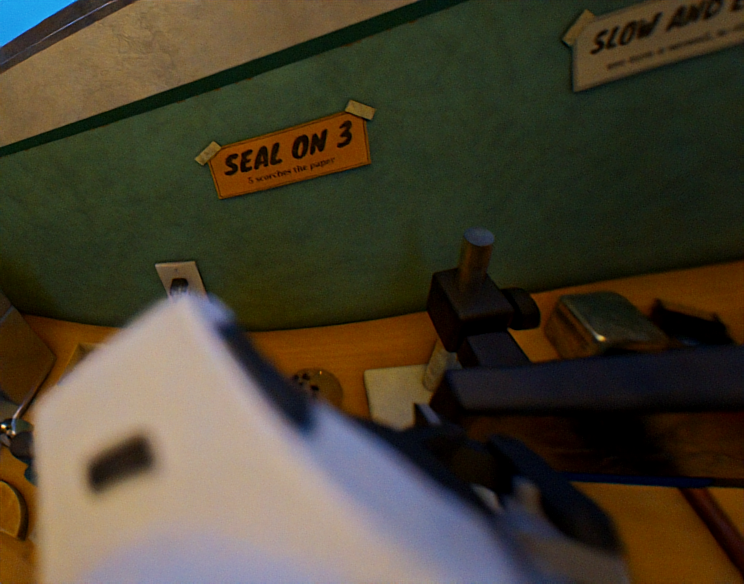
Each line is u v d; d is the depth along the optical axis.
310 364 0.298
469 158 0.181
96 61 0.386
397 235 0.251
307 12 0.245
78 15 0.482
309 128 0.281
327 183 0.288
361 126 0.247
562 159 0.115
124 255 0.490
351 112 0.249
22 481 0.302
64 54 0.404
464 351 0.107
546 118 0.121
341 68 0.244
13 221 0.602
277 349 0.355
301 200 0.312
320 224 0.307
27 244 0.612
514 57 0.131
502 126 0.152
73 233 0.529
